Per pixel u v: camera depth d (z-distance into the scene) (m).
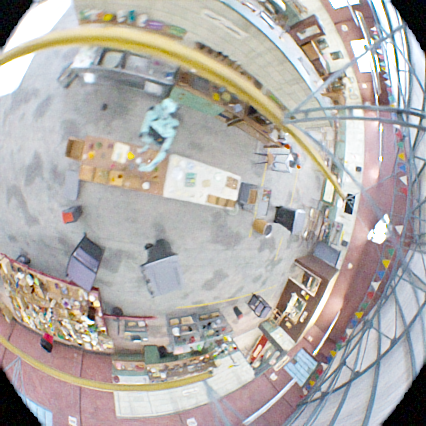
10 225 1.160
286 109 2.864
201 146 3.694
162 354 4.404
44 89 1.203
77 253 2.175
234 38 1.490
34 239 1.827
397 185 3.450
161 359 4.315
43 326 1.423
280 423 1.829
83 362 2.374
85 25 0.733
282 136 3.496
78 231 2.615
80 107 2.029
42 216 1.958
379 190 4.783
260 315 5.254
